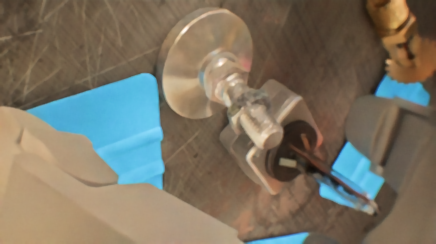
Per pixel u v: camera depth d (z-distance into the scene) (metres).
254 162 0.240
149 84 0.212
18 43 0.180
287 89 0.247
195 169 0.258
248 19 0.234
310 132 0.245
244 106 0.190
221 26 0.213
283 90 0.246
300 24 0.254
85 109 0.200
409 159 0.120
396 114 0.152
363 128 0.164
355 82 0.303
